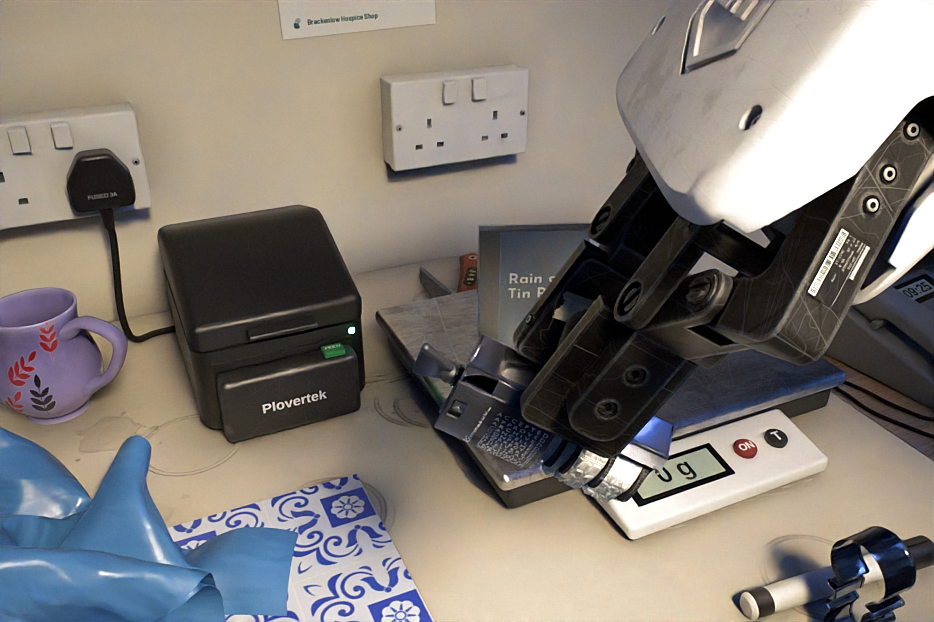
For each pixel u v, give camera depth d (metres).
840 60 0.144
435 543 0.530
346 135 0.802
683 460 0.568
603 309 0.204
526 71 0.817
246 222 0.666
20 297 0.639
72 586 0.382
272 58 0.741
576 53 0.870
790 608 0.486
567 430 0.223
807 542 0.532
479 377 0.246
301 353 0.624
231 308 0.598
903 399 0.952
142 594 0.399
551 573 0.509
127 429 0.635
